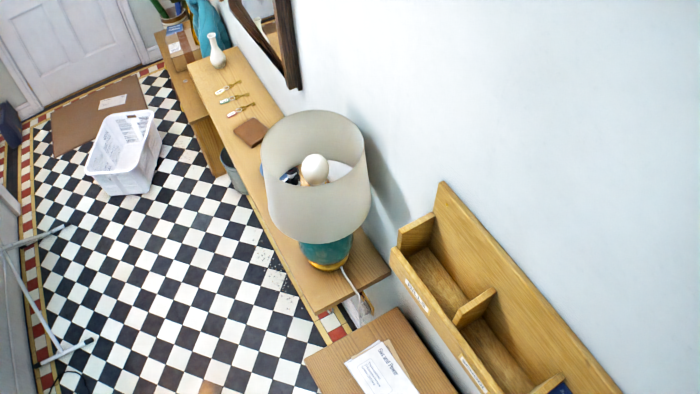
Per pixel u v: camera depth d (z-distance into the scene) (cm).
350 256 116.2
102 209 232.0
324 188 77.2
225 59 165.5
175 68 228.8
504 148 50.6
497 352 68.8
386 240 106.8
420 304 73.5
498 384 65.4
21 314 186.5
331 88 95.5
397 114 72.2
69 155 258.6
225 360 182.3
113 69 304.8
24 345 175.6
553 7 35.2
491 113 50.0
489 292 64.2
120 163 252.7
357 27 71.2
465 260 69.8
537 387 60.9
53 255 212.3
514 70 43.4
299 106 126.6
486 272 65.0
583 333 50.3
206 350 184.8
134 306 196.7
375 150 88.0
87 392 168.5
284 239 119.3
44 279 202.9
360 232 120.8
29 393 159.1
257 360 182.8
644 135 32.3
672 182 31.4
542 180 46.8
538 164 46.3
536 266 54.4
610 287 43.0
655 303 37.6
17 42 243.9
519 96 44.4
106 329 188.2
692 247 31.6
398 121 73.0
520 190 51.2
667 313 36.5
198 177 246.4
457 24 48.2
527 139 46.2
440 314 67.8
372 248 117.7
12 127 254.6
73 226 224.4
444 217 70.2
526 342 62.2
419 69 60.0
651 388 41.7
